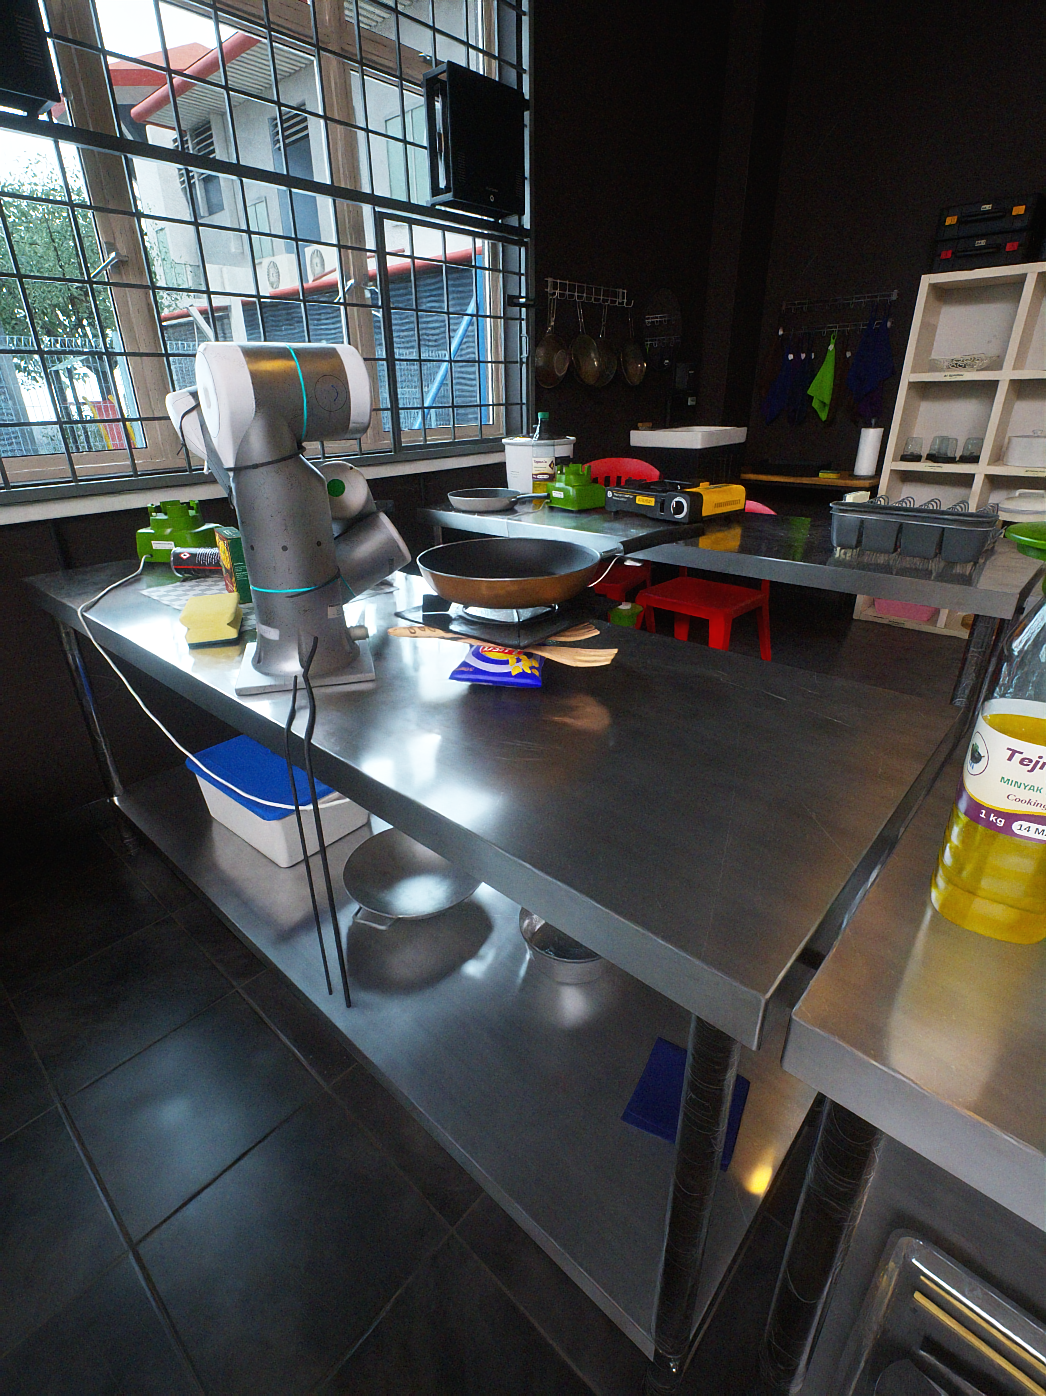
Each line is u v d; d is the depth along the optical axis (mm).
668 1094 998
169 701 2050
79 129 1501
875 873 923
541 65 2433
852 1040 418
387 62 2104
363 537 1069
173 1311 942
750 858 581
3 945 1582
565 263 2785
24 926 1638
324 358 849
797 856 582
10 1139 1166
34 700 1782
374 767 735
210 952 1550
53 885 1775
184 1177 1103
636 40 2744
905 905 525
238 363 792
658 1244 833
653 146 2991
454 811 655
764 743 767
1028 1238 831
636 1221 857
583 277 2886
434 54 2082
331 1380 873
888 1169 907
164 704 2042
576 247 2807
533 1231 865
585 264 2873
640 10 2716
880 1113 414
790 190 3510
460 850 645
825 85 3274
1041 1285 788
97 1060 1302
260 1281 972
